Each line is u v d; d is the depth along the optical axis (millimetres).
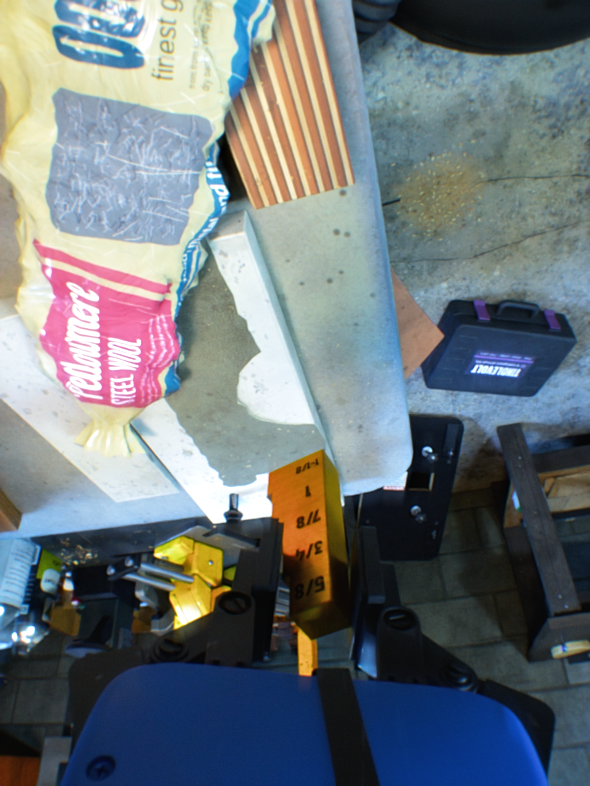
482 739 108
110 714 107
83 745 101
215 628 143
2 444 474
